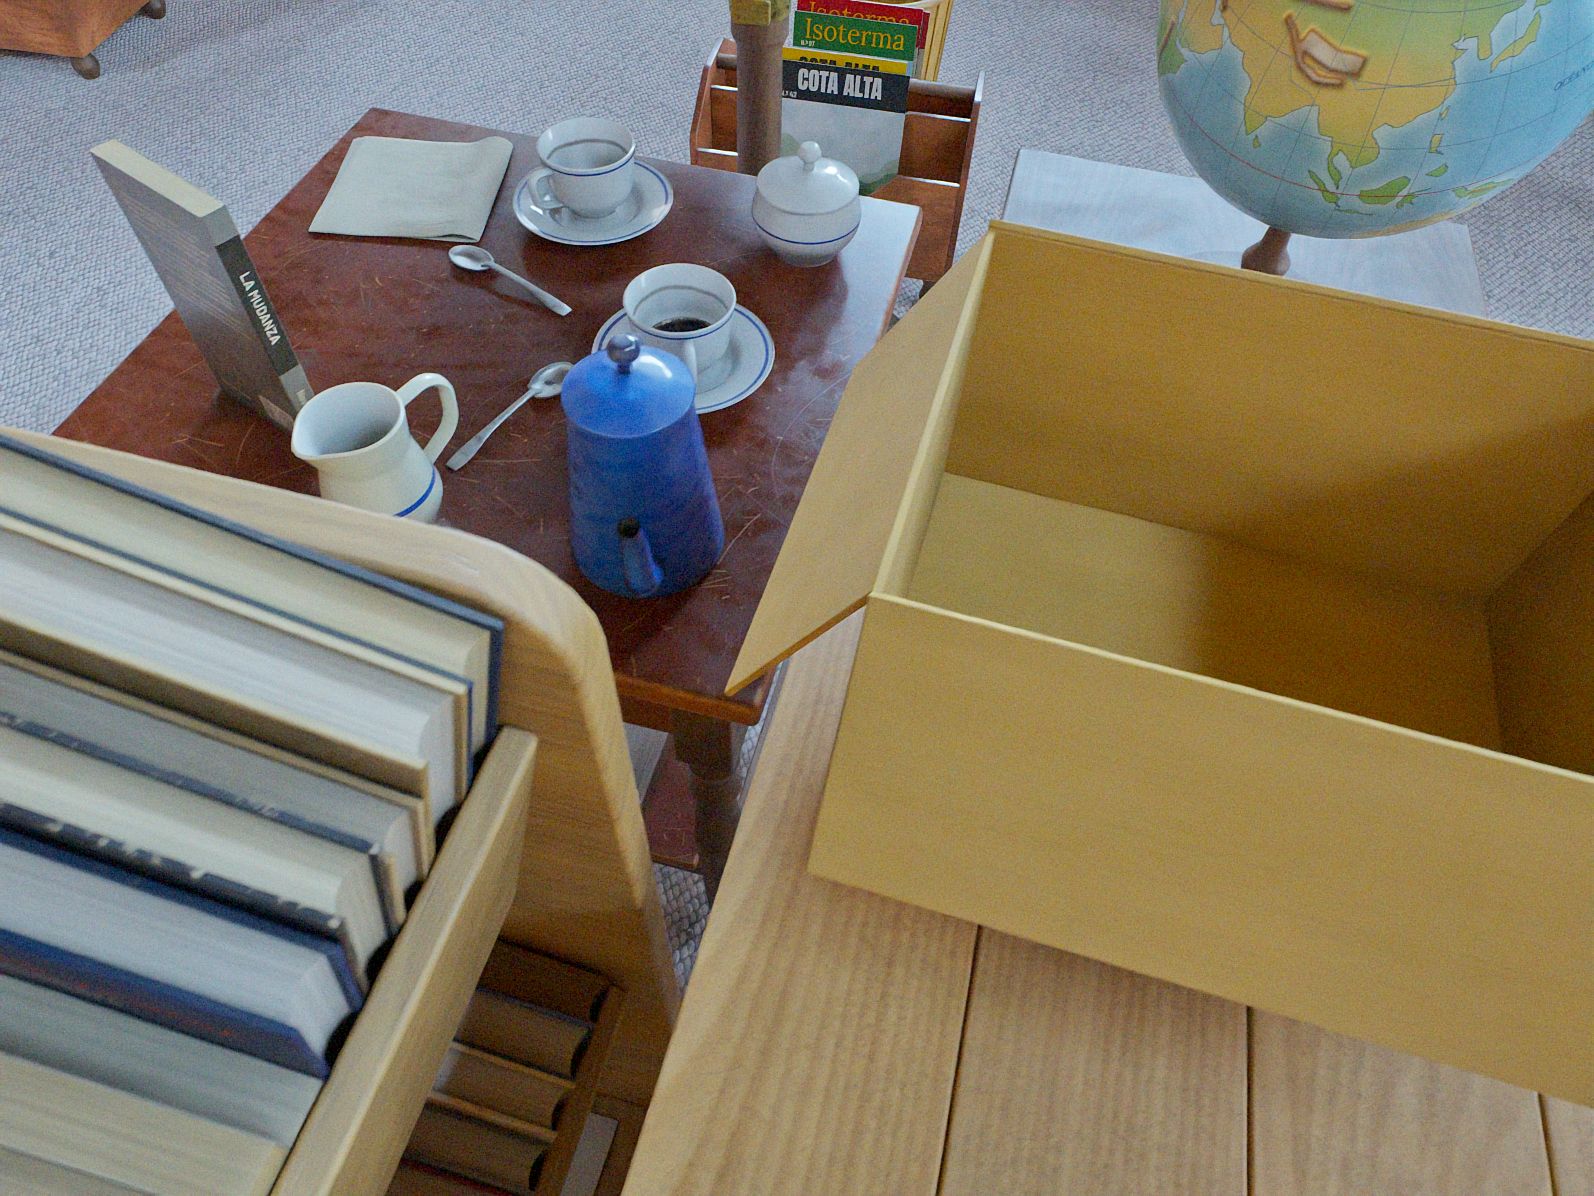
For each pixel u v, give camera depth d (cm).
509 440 75.8
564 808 39.7
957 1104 39.6
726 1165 38.1
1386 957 33.2
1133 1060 40.8
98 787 23.6
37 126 203.7
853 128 163.3
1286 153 67.8
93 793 23.5
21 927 22.7
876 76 157.4
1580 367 43.1
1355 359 45.8
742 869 44.8
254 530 27.9
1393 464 49.5
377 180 93.7
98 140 201.6
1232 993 34.7
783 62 158.3
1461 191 67.7
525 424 76.9
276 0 237.5
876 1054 40.6
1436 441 47.8
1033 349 50.3
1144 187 105.6
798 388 80.3
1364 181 67.1
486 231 90.6
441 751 29.2
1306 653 52.2
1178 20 70.2
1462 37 59.6
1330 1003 34.1
